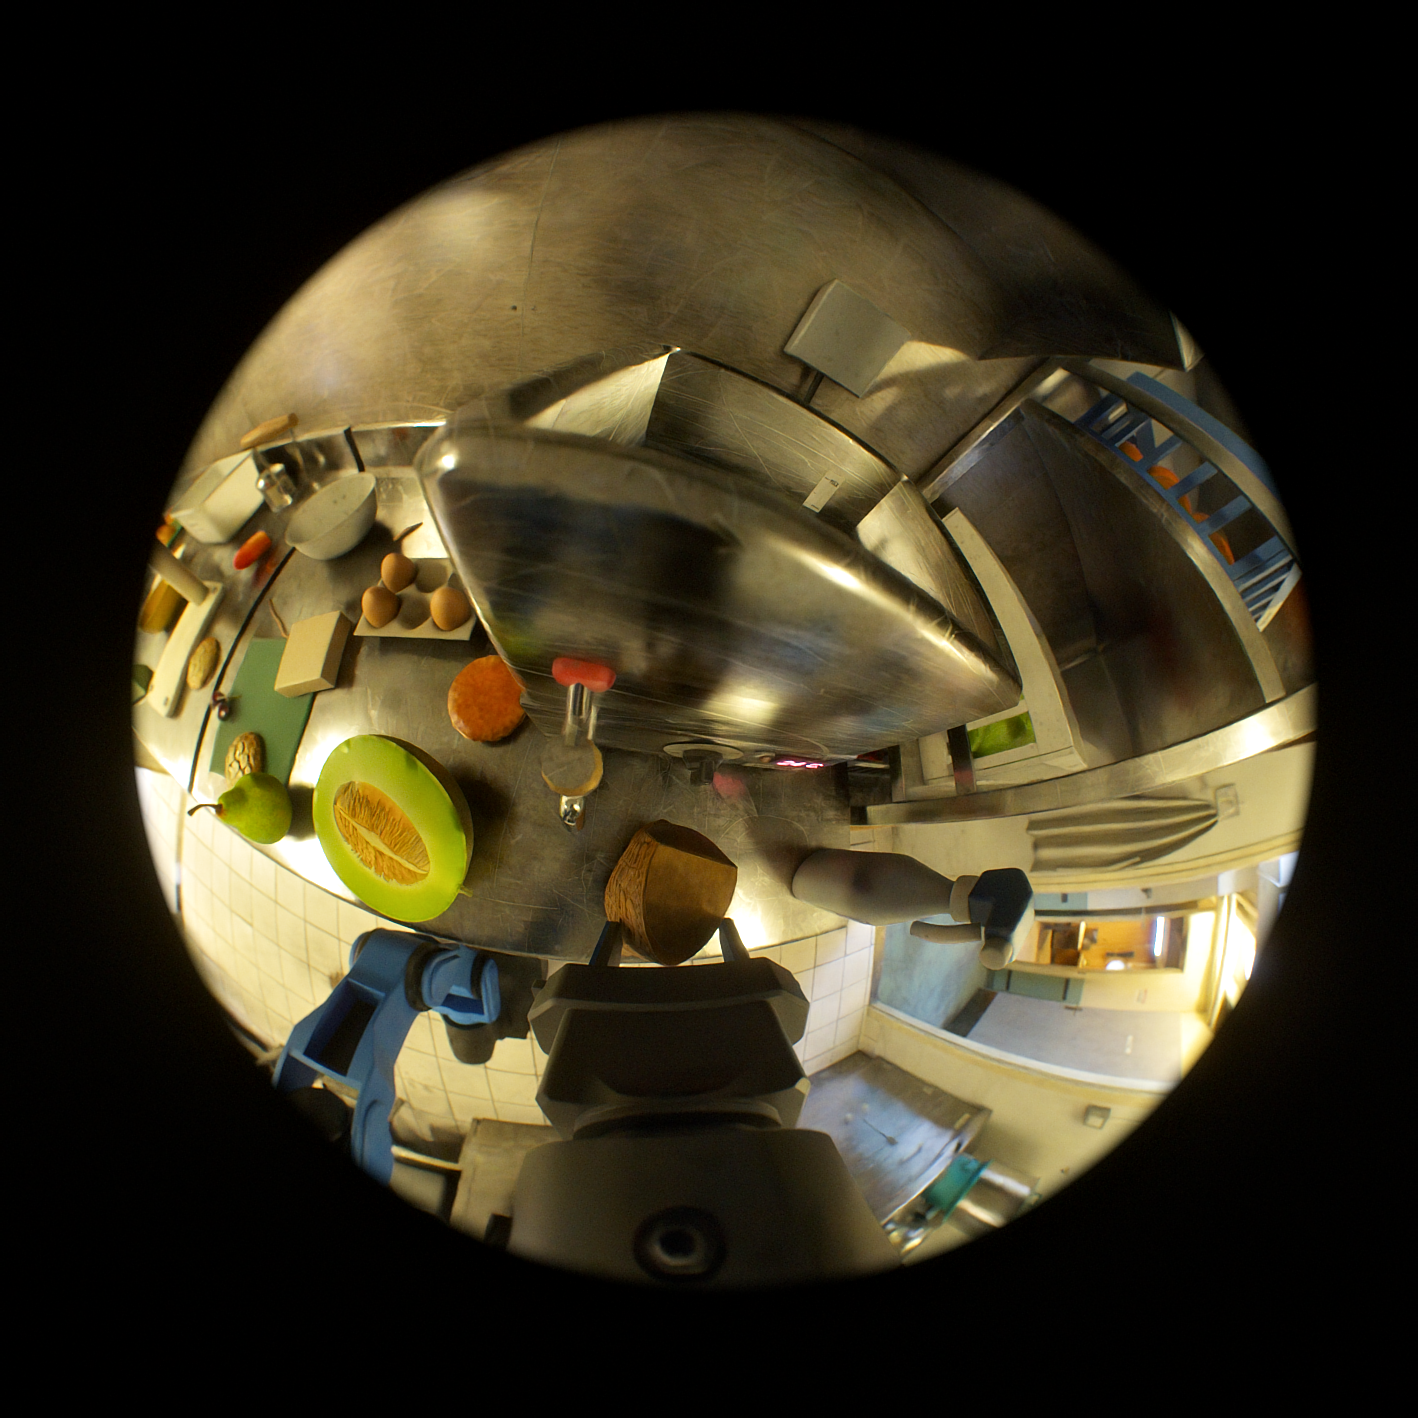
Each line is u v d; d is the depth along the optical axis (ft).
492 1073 1.191
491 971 1.447
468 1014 1.077
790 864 1.006
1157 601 0.334
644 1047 0.171
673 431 0.601
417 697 0.662
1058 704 0.609
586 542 0.165
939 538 0.547
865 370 0.559
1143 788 0.252
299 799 0.323
